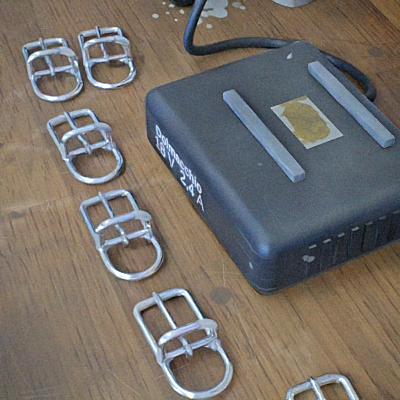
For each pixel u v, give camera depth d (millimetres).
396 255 516
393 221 488
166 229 531
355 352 470
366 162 497
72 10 688
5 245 524
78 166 569
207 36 664
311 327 482
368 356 469
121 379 460
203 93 540
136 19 679
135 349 473
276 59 562
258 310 490
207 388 456
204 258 516
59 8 690
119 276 501
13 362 468
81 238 527
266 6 690
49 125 589
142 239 526
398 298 495
